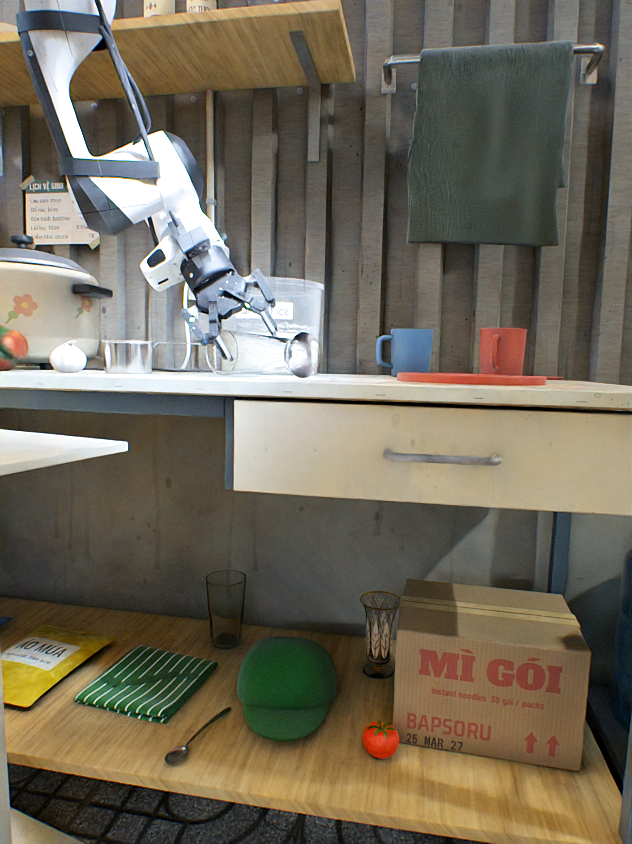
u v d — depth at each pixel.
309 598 1.296
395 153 1.180
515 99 1.017
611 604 1.178
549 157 1.017
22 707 0.965
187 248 0.748
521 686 0.846
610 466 0.641
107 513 1.364
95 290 0.993
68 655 1.089
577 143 1.117
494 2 1.096
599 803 0.778
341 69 1.103
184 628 1.273
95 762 0.838
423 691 0.883
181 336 1.306
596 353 1.136
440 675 0.874
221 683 1.058
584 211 1.128
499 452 0.661
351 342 1.239
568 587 1.190
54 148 1.290
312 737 0.910
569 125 1.096
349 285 1.226
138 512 1.349
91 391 0.744
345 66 1.091
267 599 1.314
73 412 1.352
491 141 1.026
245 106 1.225
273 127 1.202
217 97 1.211
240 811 0.995
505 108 1.022
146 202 0.763
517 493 0.663
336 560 1.274
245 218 1.251
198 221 0.827
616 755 0.964
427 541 1.233
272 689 0.949
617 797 0.790
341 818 0.766
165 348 1.293
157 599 1.365
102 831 0.942
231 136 1.237
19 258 0.937
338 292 1.232
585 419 0.640
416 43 1.150
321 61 1.075
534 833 0.726
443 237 1.065
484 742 0.869
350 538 1.263
